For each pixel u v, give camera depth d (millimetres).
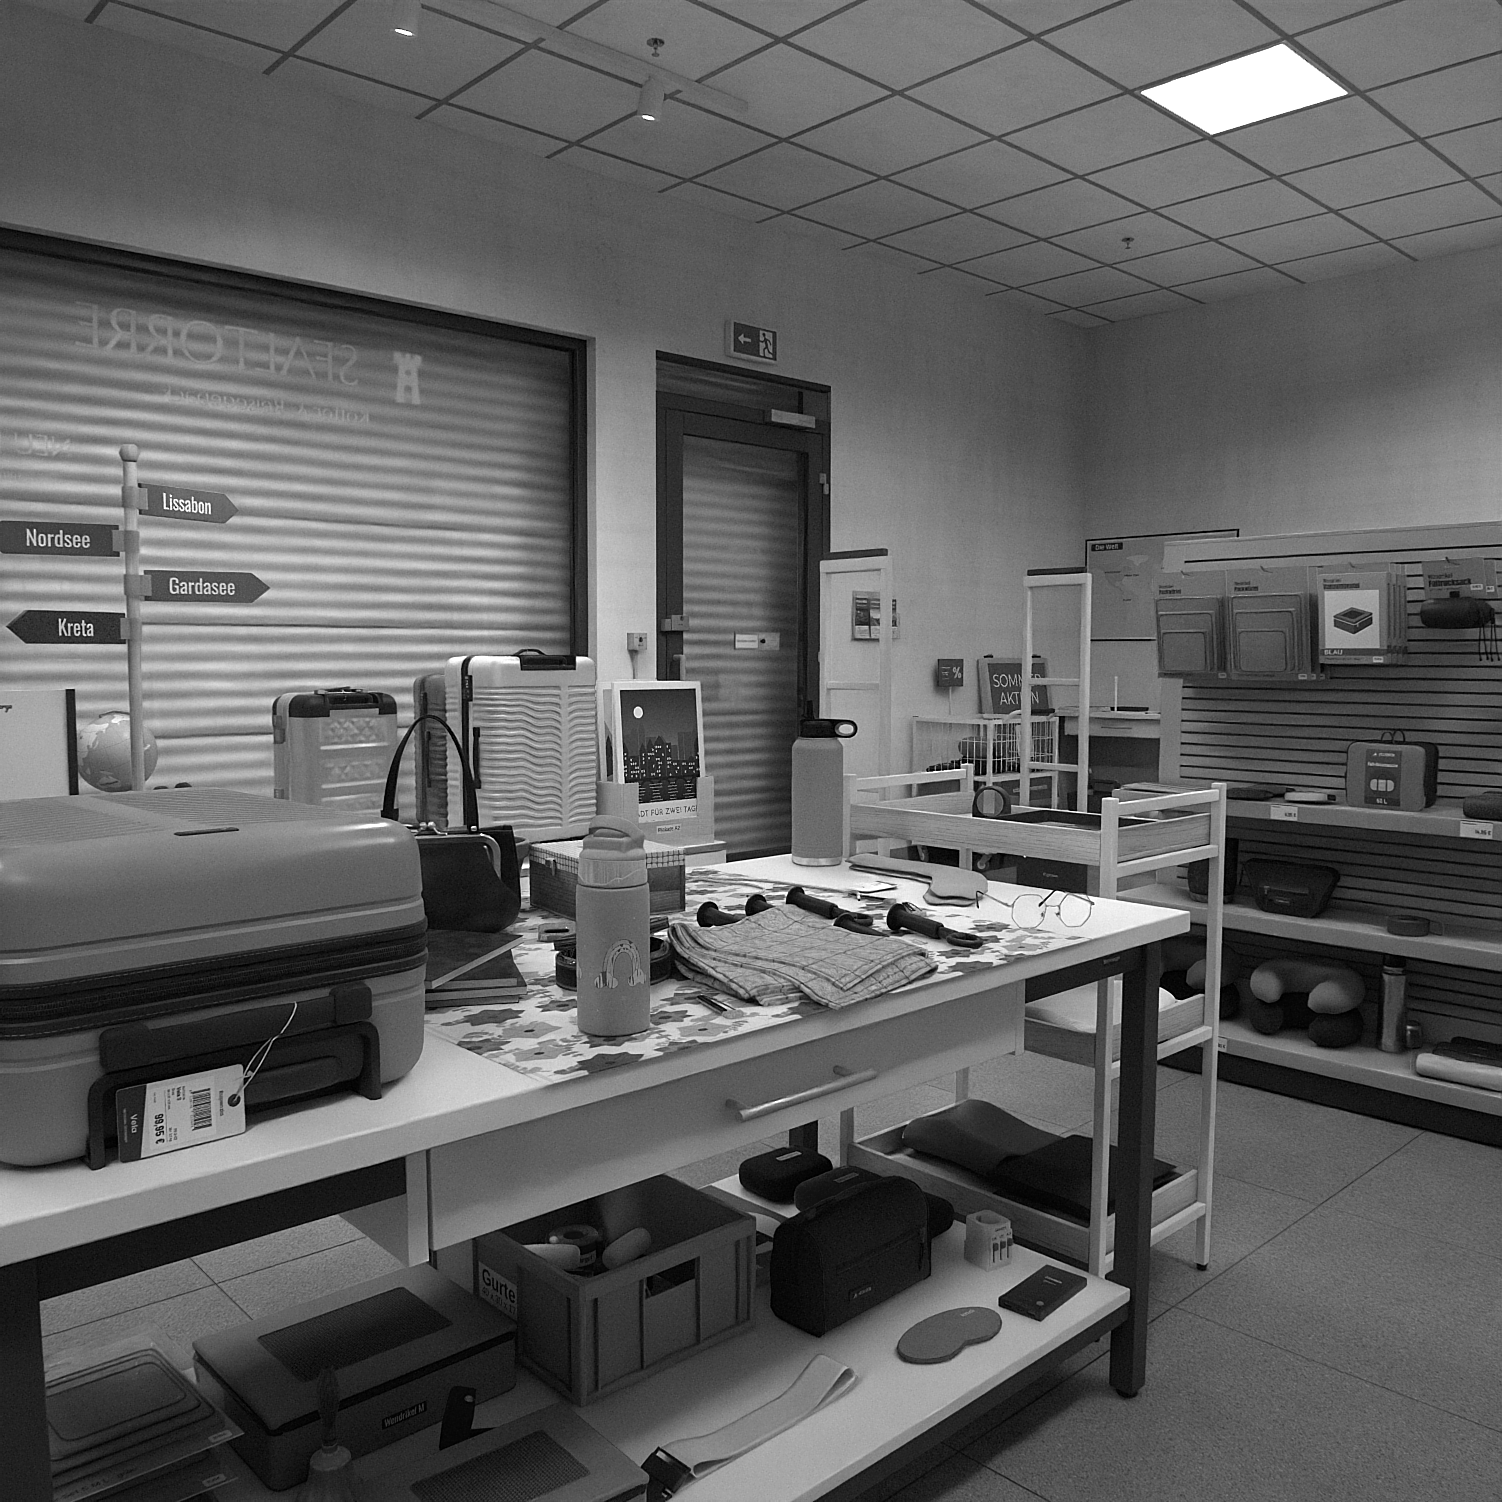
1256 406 7232
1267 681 3535
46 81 3995
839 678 6650
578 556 5583
